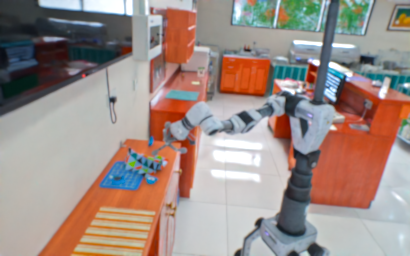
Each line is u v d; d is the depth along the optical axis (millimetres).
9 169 770
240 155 3548
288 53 6233
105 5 1089
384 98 2330
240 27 6243
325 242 2280
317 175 2628
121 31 1291
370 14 6071
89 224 1080
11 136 764
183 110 2385
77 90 1102
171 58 2898
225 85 6125
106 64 1150
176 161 1651
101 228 1062
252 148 3765
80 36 915
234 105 5496
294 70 5795
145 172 1423
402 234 2464
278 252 1730
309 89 3801
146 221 1114
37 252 945
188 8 4561
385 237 2404
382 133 2460
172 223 1775
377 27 6135
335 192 2682
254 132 4292
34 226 910
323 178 2636
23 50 656
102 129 1390
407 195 3032
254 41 6323
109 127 1483
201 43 6393
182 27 2789
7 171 764
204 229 2298
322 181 2647
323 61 1438
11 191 788
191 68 3928
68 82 866
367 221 2570
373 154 2531
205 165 3244
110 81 1438
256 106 5549
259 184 2974
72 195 1144
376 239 2369
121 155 1587
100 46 1076
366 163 2565
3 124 732
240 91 6151
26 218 865
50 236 1010
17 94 646
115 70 1495
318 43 5919
